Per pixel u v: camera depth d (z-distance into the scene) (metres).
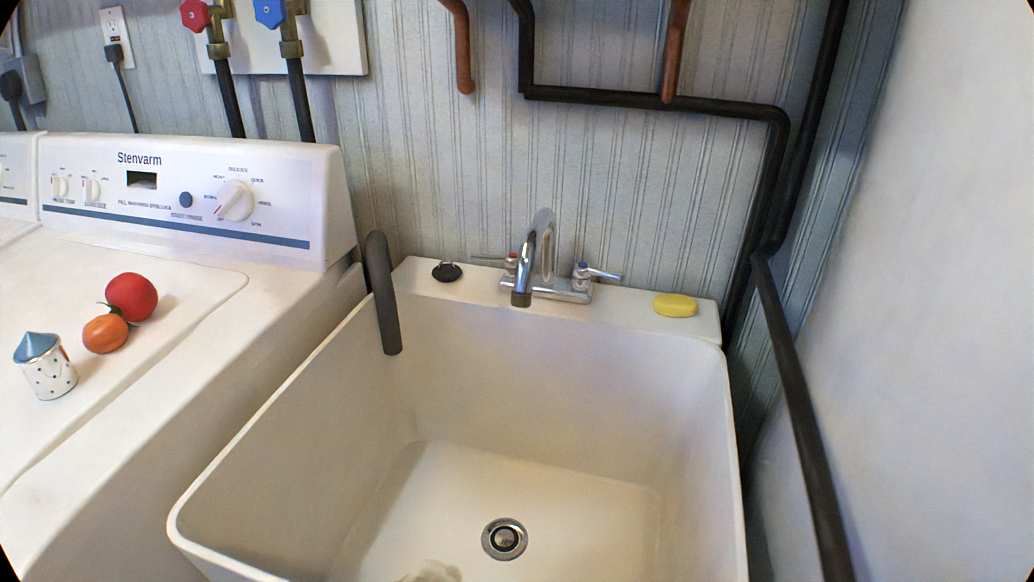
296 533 0.633
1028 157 0.239
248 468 0.541
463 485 0.848
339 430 0.719
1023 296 0.254
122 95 0.877
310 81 0.770
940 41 0.298
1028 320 0.253
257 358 0.593
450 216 0.836
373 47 0.717
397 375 0.862
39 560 0.329
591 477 0.865
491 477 0.863
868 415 0.380
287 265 0.723
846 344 0.411
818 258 0.712
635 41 0.628
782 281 0.746
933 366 0.319
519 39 0.634
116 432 0.448
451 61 0.701
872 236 0.383
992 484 0.285
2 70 0.928
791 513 0.485
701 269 0.770
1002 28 0.239
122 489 0.420
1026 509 0.264
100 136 0.772
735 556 0.429
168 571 0.480
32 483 0.385
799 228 0.698
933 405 0.321
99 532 0.396
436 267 0.829
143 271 0.698
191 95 0.839
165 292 0.651
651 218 0.748
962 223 0.289
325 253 0.703
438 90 0.728
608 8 0.616
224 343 0.572
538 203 0.782
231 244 0.733
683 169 0.698
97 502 0.394
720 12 0.585
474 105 0.726
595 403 0.792
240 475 0.529
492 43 0.674
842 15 0.526
